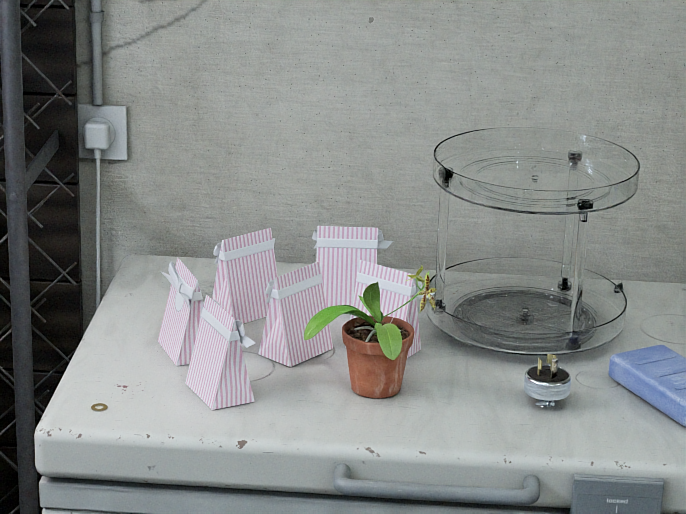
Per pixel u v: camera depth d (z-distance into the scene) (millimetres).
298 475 2054
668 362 2201
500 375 2235
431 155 2621
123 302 2422
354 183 2646
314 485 2058
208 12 2568
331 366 2246
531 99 2580
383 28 2558
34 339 2721
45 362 2734
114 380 2187
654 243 2649
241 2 2559
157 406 2123
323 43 2573
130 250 2712
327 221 2671
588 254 2662
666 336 2367
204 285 2488
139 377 2198
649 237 2646
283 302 2223
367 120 2609
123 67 2607
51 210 2642
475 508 2067
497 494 1992
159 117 2631
